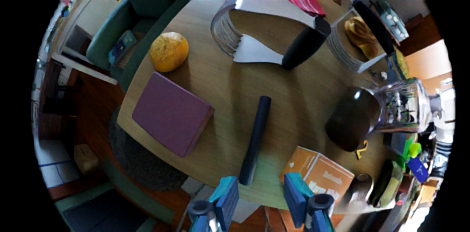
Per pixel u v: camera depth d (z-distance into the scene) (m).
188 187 0.706
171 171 0.848
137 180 0.802
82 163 0.511
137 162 0.825
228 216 0.062
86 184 0.417
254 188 0.186
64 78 0.538
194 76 0.198
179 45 0.173
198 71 0.199
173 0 0.388
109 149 0.804
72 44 0.489
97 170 0.729
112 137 0.819
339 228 0.863
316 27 0.101
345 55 0.225
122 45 0.426
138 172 0.814
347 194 0.194
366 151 0.208
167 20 0.353
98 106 0.832
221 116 0.194
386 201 0.162
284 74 0.209
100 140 0.798
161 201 0.806
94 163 0.689
